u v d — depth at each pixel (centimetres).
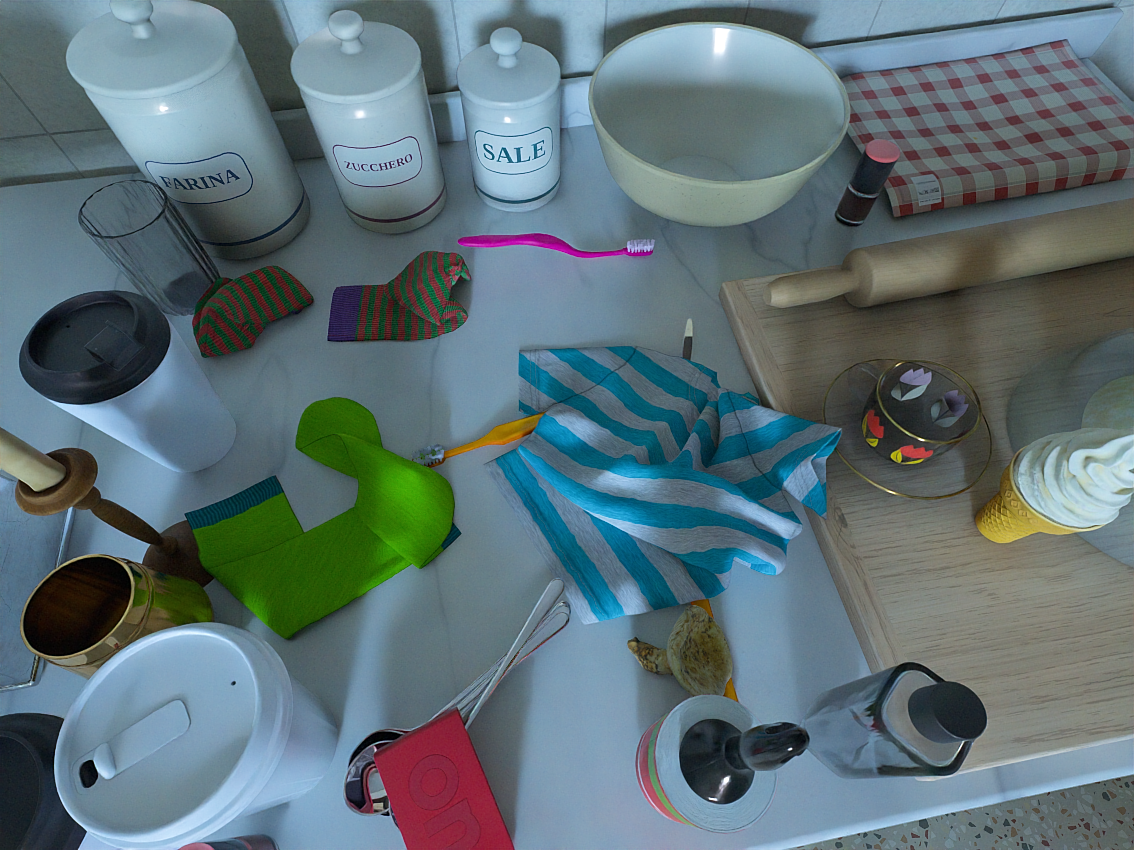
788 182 52.8
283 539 47.4
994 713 40.1
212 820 26.9
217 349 54.5
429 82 66.6
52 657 34.1
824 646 43.9
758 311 55.9
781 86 63.2
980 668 41.4
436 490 48.2
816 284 52.7
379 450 48.4
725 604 45.3
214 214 56.2
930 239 53.3
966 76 71.8
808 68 60.6
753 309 55.9
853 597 43.6
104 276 60.5
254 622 44.8
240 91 51.0
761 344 54.1
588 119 70.7
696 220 56.8
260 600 43.9
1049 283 57.3
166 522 48.4
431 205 62.2
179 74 47.2
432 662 43.4
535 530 47.8
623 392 53.1
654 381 54.4
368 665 43.3
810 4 67.3
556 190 64.9
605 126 61.7
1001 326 54.9
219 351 54.7
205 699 28.4
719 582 44.5
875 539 45.6
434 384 54.5
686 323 57.3
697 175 66.4
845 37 71.2
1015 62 72.9
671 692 42.5
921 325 55.0
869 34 71.5
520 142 57.3
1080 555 45.0
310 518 48.6
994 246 53.1
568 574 45.3
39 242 62.6
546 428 51.2
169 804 26.5
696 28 62.8
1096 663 41.5
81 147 66.0
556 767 40.3
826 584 46.0
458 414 53.1
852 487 47.6
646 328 57.5
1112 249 55.0
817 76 60.0
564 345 56.6
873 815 39.1
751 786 30.3
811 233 63.2
